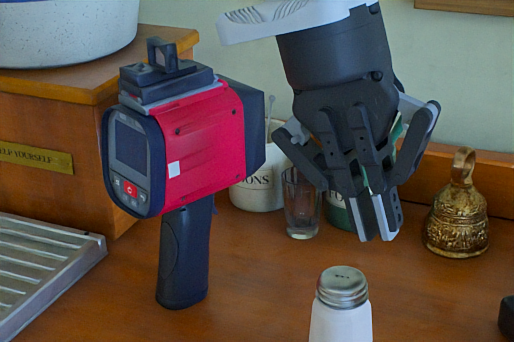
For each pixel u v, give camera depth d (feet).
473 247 2.671
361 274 1.989
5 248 2.801
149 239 2.853
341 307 1.952
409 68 2.959
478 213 2.634
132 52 2.825
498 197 2.867
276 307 2.474
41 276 2.639
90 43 2.678
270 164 2.902
